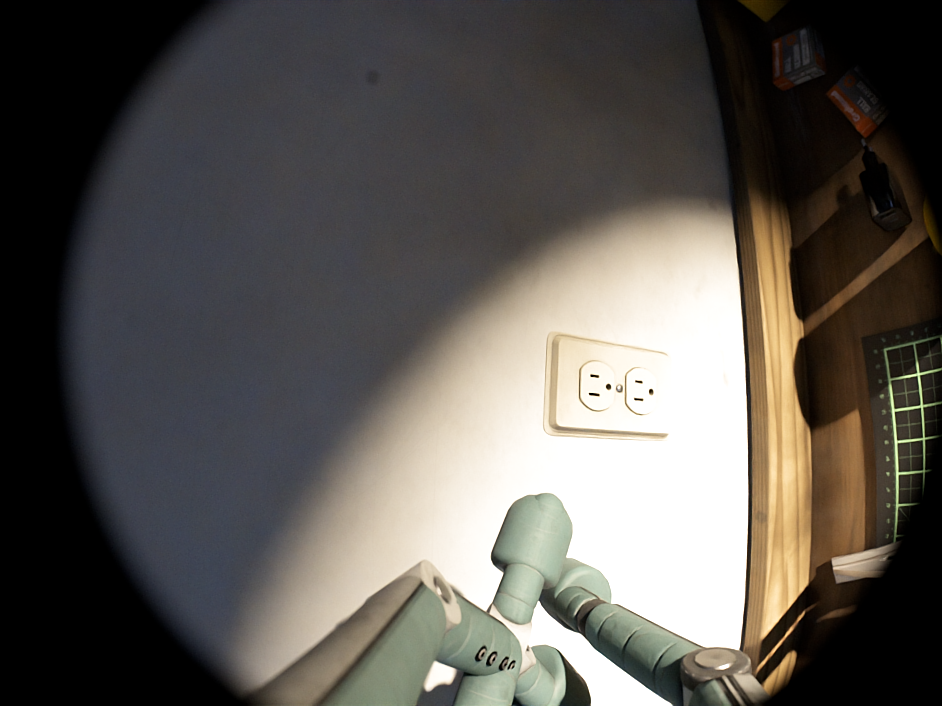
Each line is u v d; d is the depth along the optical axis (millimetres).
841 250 331
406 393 225
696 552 288
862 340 303
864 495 281
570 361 264
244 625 171
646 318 307
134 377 172
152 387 175
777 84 390
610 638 95
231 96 212
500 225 269
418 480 219
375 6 261
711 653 71
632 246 314
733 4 450
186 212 194
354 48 249
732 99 387
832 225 341
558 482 252
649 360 292
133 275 179
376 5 262
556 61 321
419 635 52
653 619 263
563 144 305
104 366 167
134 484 164
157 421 173
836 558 286
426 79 267
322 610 187
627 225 316
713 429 316
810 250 360
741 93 396
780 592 289
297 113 227
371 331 223
